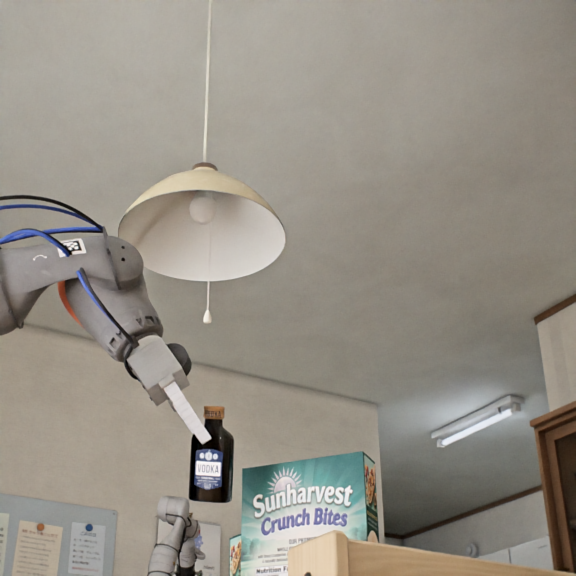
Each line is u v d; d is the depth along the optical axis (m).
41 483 4.093
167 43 2.721
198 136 3.101
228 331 4.392
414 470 6.183
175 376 1.395
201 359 4.678
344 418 5.025
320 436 4.902
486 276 3.890
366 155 3.176
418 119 3.004
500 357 4.593
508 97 2.902
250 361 4.689
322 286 3.991
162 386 1.358
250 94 2.911
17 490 4.031
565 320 4.044
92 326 1.446
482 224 3.541
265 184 3.336
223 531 4.413
